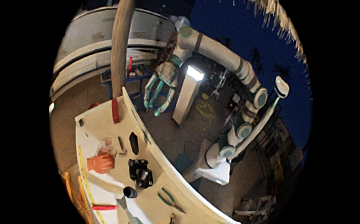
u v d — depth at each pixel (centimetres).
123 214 18.3
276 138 202.2
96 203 11.6
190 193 34.1
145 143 53.3
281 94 22.5
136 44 234.6
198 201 32.0
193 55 1050.4
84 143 27.5
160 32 252.1
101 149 34.6
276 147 198.3
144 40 231.4
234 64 25.6
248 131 35.5
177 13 1296.4
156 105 215.5
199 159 61.0
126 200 25.0
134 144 37.0
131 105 55.7
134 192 22.5
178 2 1095.3
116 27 37.6
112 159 35.6
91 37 79.4
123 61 61.1
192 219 28.4
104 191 20.6
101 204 13.8
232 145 45.3
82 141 26.9
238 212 71.9
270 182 122.7
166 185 40.2
